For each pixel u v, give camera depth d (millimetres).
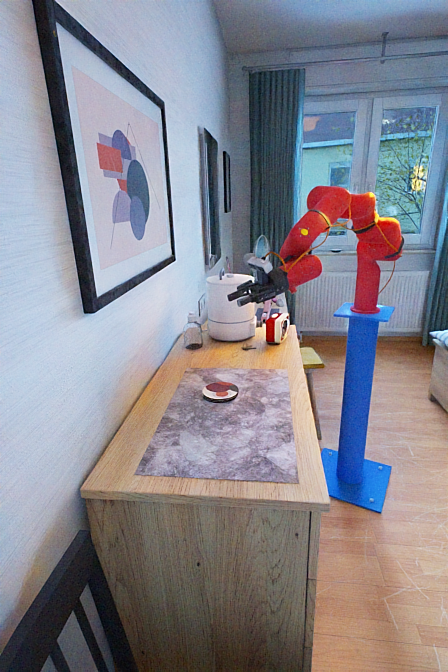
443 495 1875
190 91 1740
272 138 3173
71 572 573
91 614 811
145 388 1141
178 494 691
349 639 1283
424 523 1719
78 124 703
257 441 831
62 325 680
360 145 3439
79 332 741
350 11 2571
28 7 584
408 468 2063
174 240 1379
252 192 3378
